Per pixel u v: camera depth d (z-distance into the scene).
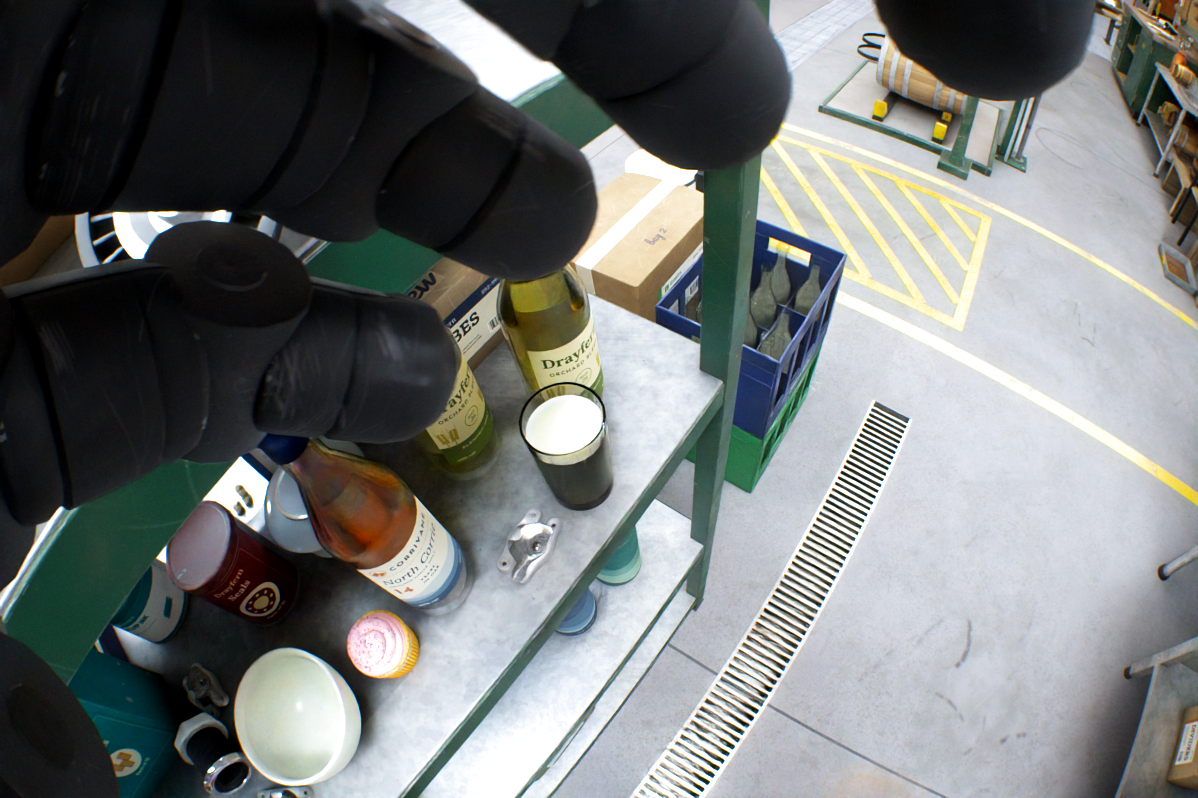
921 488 1.522
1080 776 0.929
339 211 0.060
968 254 2.072
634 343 0.634
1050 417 1.589
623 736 1.237
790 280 1.420
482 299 0.590
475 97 0.062
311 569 0.509
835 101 2.819
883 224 2.209
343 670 0.448
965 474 1.525
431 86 0.054
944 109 2.618
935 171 2.440
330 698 0.417
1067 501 1.410
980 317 1.869
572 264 1.299
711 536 1.002
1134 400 1.568
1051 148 2.608
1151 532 1.276
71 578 0.105
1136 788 0.735
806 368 1.441
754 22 0.051
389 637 0.419
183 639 0.465
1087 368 1.680
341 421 0.074
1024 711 1.091
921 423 1.646
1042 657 1.163
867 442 1.633
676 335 0.634
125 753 0.320
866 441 1.635
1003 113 2.860
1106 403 1.582
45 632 0.097
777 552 1.474
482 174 0.065
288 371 0.065
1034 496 1.442
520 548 0.492
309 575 0.505
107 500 0.113
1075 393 1.627
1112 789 0.867
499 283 0.602
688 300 1.509
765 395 1.186
